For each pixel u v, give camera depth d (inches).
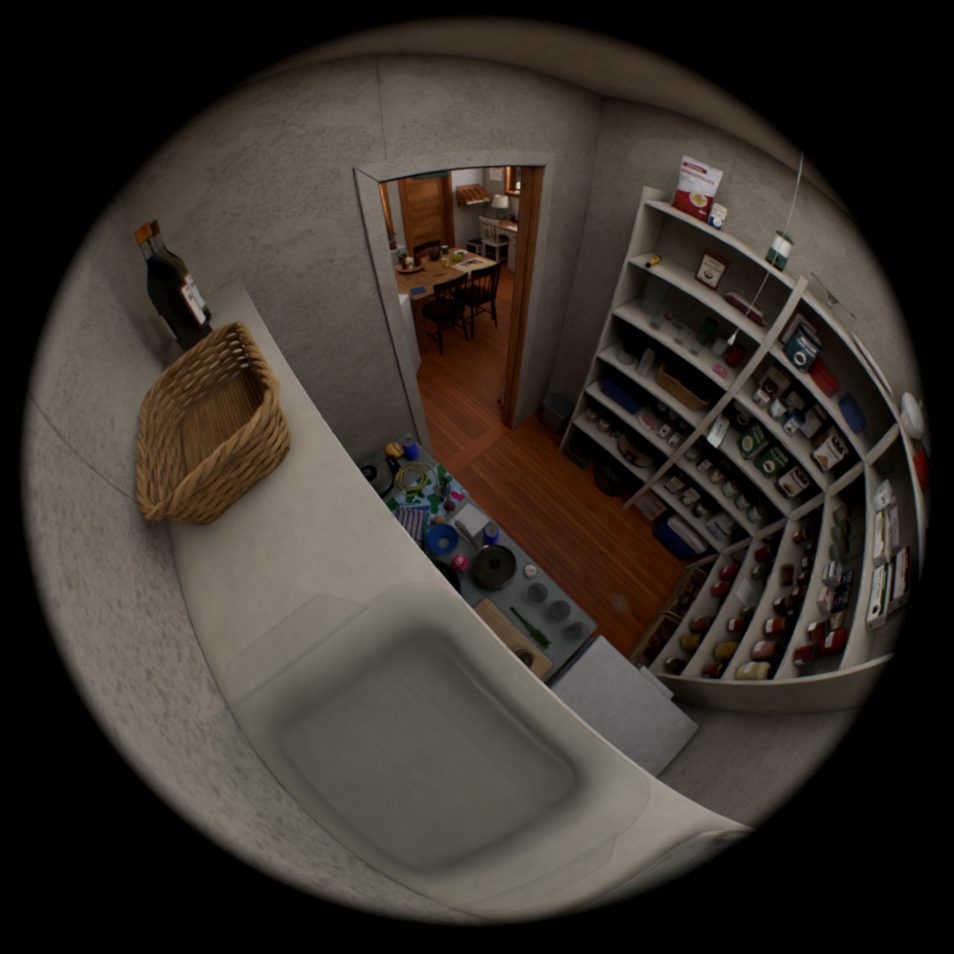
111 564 4.49
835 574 21.17
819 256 17.48
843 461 31.85
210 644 6.88
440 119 21.33
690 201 28.75
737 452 49.28
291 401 12.16
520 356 77.06
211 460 7.21
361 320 39.25
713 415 47.80
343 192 23.78
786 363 29.95
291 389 12.56
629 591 76.92
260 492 9.87
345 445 54.51
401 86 14.38
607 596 76.63
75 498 3.49
